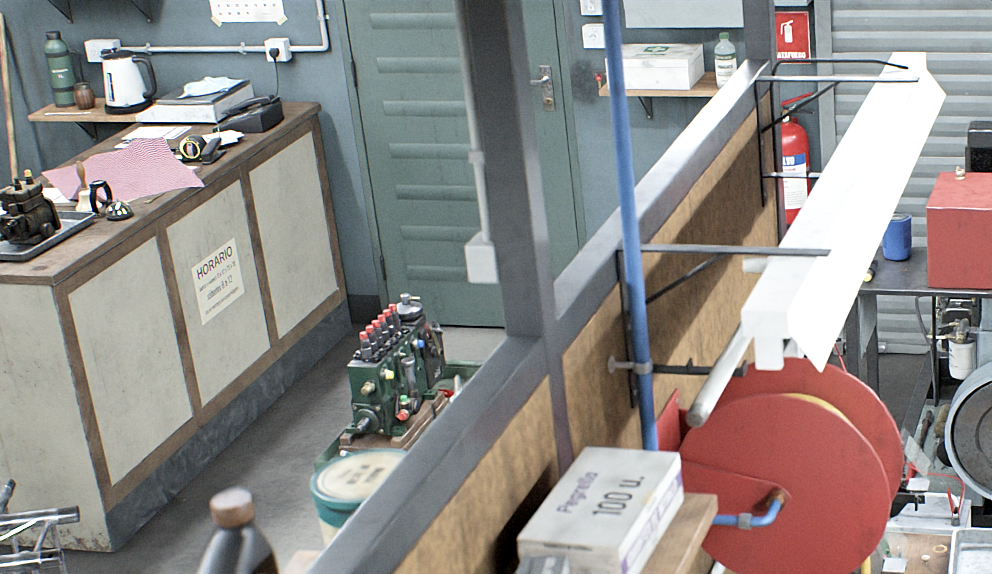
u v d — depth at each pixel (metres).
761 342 2.186
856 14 6.165
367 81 6.725
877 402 2.609
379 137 6.812
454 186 6.829
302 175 6.680
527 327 2.120
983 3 6.051
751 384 2.642
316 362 6.841
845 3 6.154
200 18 6.765
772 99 3.230
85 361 5.370
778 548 2.598
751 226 3.148
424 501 1.796
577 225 6.783
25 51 6.991
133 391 5.630
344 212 6.979
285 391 6.608
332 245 6.930
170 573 5.416
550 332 2.140
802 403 2.491
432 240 6.947
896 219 4.713
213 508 1.686
